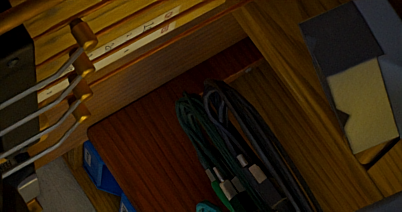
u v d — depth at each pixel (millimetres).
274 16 607
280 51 596
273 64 608
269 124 889
